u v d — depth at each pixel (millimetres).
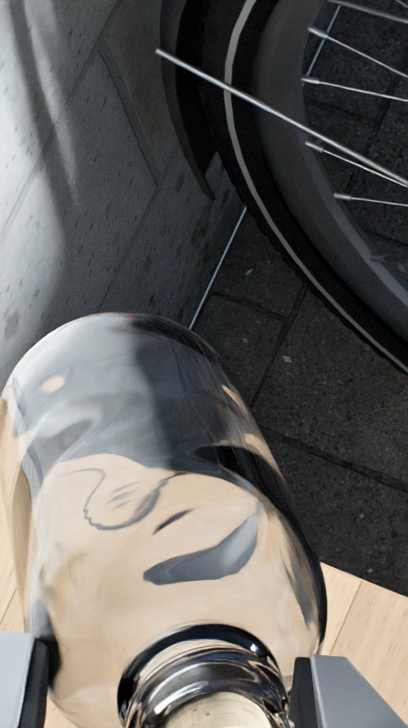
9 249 1068
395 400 1415
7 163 1022
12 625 535
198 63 1083
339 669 251
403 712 514
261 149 1146
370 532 1389
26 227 1079
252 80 1083
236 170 1158
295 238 1208
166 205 1294
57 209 1113
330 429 1415
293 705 252
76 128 1094
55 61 1031
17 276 1093
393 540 1385
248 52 1043
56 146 1077
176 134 1260
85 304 1216
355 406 1418
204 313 1454
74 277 1180
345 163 1475
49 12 1000
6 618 536
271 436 1421
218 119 1115
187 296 1415
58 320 1181
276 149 1140
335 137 1482
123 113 1155
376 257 1224
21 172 1044
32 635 255
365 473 1403
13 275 1087
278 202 1179
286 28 1026
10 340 1119
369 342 1286
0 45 959
